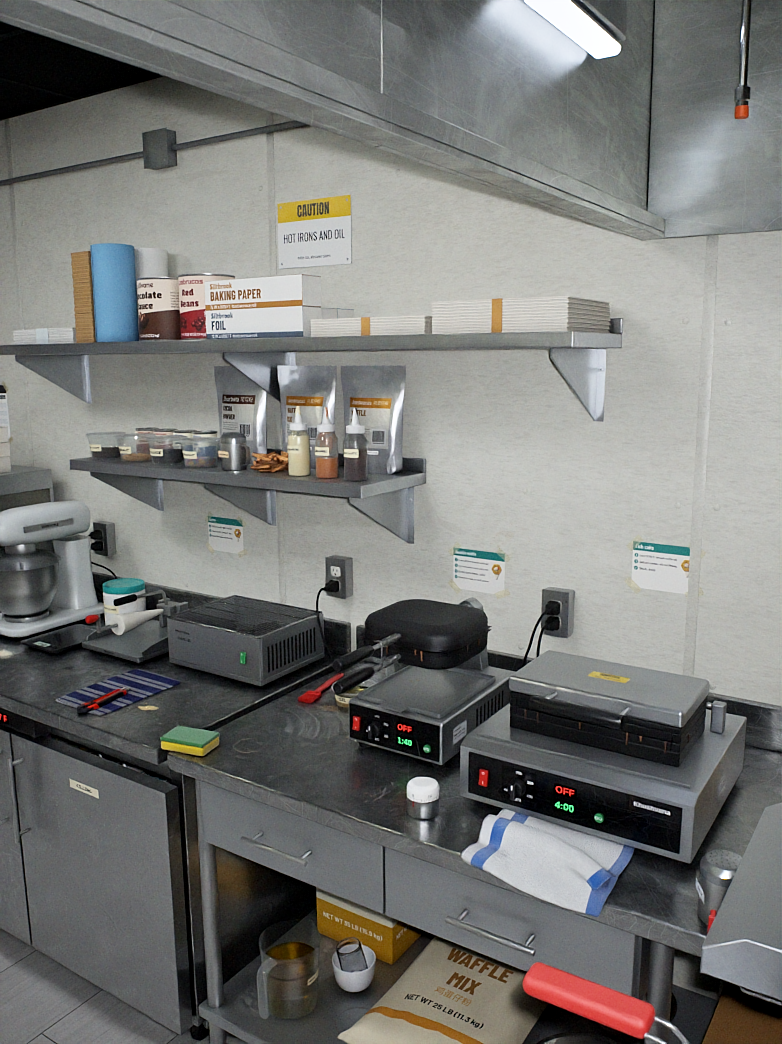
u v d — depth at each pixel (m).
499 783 1.618
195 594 2.824
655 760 1.550
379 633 1.865
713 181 1.788
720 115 1.761
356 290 2.349
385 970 2.154
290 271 2.461
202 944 2.112
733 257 1.819
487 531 2.243
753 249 1.795
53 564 2.736
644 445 1.985
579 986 0.795
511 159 1.232
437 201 2.176
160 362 2.804
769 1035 1.541
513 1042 1.832
